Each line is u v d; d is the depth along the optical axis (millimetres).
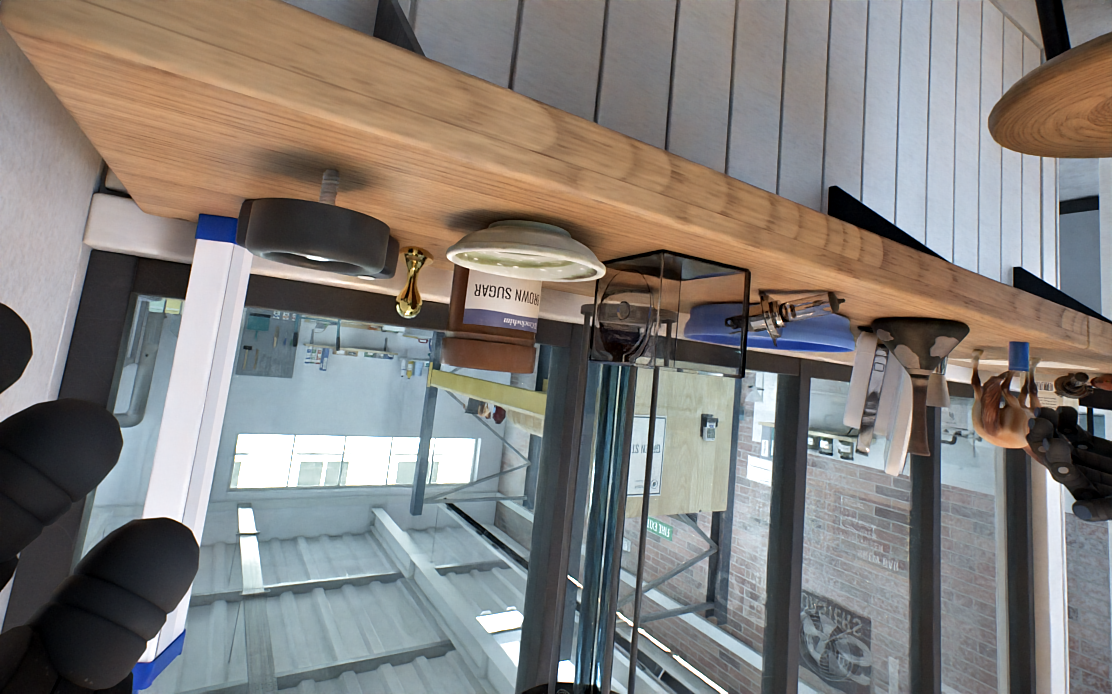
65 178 331
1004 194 1258
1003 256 1237
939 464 1084
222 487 6543
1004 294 487
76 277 391
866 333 595
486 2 575
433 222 332
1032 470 1311
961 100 1166
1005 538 1312
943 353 500
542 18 611
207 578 5619
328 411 7206
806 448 862
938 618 1046
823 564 3972
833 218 354
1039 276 1341
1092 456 635
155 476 359
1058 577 1285
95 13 160
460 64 555
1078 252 2614
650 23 698
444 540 7351
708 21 757
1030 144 713
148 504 357
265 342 6842
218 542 6474
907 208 1022
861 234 370
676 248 330
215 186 301
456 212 301
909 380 551
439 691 4123
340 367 7314
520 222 301
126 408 6111
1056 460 597
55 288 350
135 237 401
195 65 172
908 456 3602
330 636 4713
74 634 91
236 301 400
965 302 446
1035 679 1252
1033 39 1392
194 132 218
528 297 399
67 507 98
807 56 877
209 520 6459
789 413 870
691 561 2545
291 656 4424
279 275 464
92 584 96
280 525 6842
